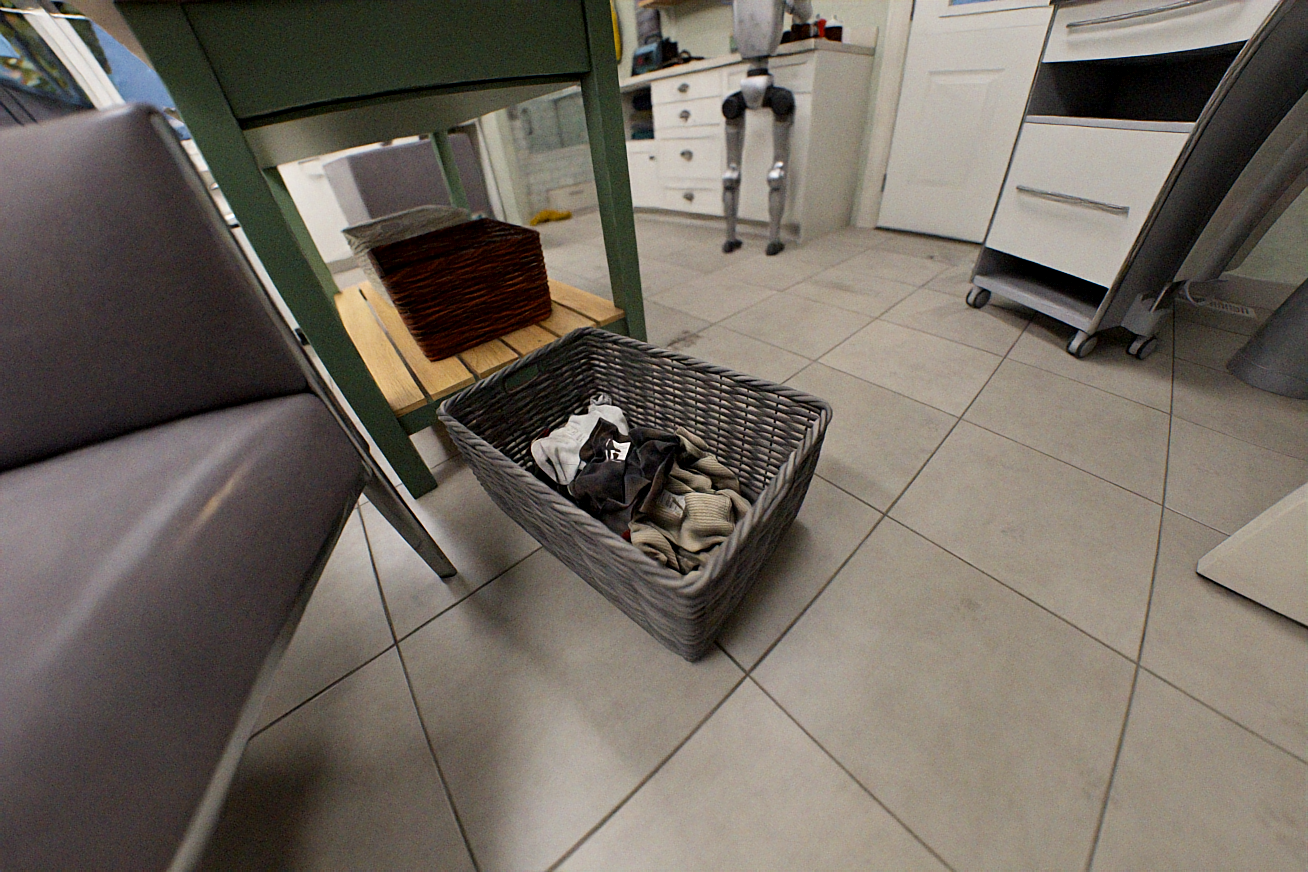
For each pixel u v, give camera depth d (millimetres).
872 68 1824
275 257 539
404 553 759
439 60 562
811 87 1635
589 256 2294
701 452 692
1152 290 925
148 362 317
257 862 392
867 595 603
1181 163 693
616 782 454
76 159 246
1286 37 578
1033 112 963
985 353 1098
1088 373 975
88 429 314
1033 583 574
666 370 780
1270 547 443
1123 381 932
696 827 412
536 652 590
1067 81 924
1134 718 414
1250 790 345
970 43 1491
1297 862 310
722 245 2200
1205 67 792
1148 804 352
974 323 1243
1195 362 961
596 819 426
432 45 547
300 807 440
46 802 160
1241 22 575
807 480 643
